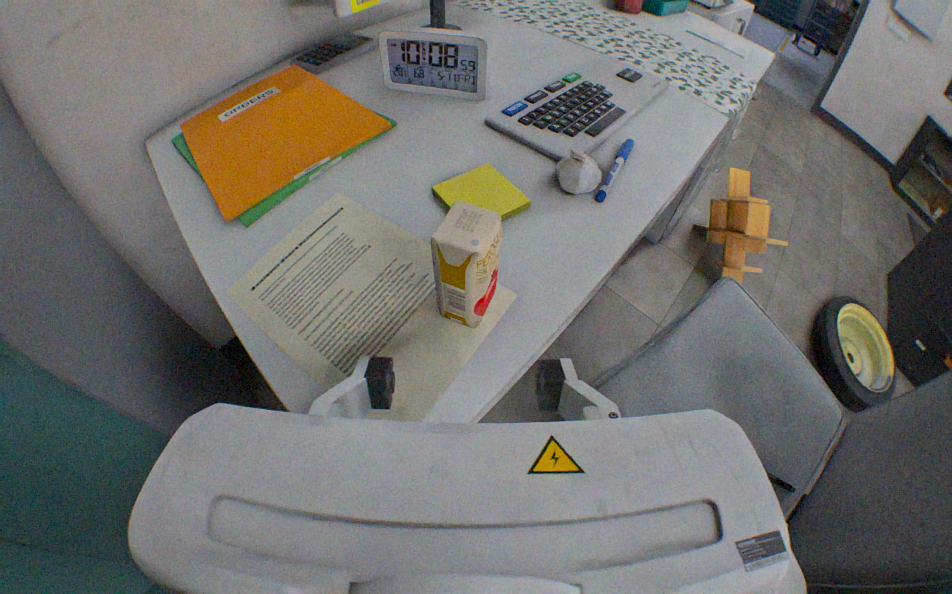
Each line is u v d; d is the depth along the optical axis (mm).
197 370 656
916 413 325
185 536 66
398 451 107
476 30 715
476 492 96
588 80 572
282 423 111
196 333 843
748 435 538
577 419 149
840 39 4162
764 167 1756
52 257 283
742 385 593
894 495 258
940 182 1493
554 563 78
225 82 578
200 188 424
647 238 1385
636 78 588
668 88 615
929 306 899
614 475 100
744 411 565
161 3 376
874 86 1777
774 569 64
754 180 1672
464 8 813
